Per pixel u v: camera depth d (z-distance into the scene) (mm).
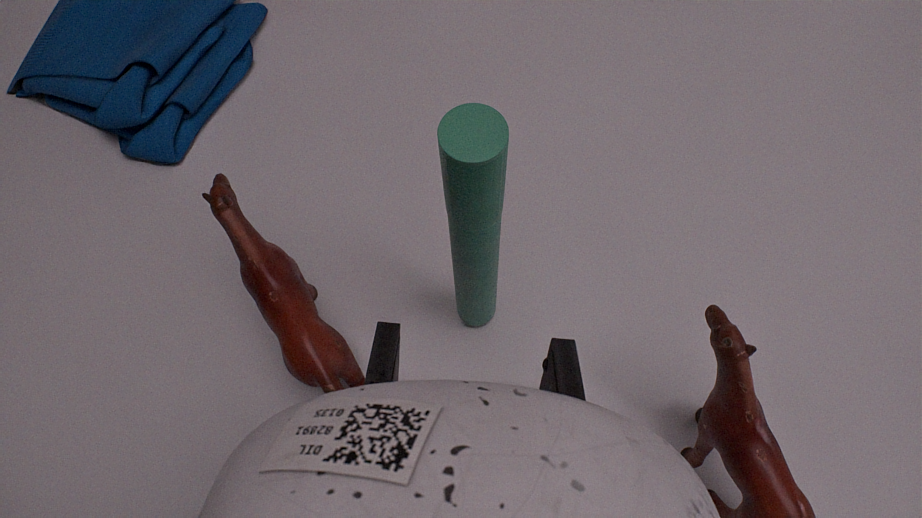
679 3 301
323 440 69
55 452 223
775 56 288
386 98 282
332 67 290
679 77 283
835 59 287
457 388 77
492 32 295
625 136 271
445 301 244
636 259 249
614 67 286
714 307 180
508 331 239
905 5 302
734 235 252
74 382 234
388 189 264
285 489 65
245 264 196
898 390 225
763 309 239
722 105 277
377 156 270
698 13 299
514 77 285
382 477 63
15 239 259
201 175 269
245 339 240
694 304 241
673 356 233
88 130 280
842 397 225
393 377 100
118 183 268
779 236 251
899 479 212
